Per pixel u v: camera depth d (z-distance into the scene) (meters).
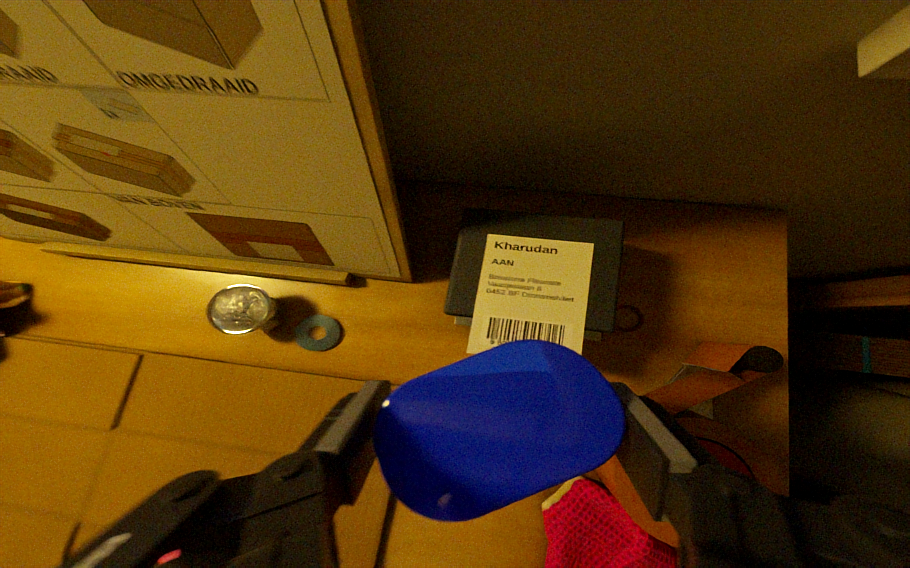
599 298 0.217
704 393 0.229
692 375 0.264
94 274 0.324
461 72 0.177
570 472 0.075
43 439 0.285
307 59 0.124
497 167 0.282
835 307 0.497
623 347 0.280
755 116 0.186
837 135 0.194
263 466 0.270
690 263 0.292
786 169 0.235
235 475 0.270
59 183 0.225
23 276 0.328
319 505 0.056
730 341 0.276
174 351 0.303
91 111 0.162
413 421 0.089
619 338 0.282
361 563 0.251
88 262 0.327
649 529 0.206
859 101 0.166
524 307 0.218
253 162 0.180
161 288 0.317
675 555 0.233
